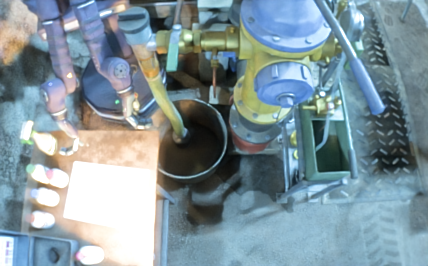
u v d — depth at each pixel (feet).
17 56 5.016
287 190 5.366
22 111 5.010
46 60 5.761
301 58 2.673
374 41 7.506
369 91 1.755
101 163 3.605
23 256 2.923
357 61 1.809
